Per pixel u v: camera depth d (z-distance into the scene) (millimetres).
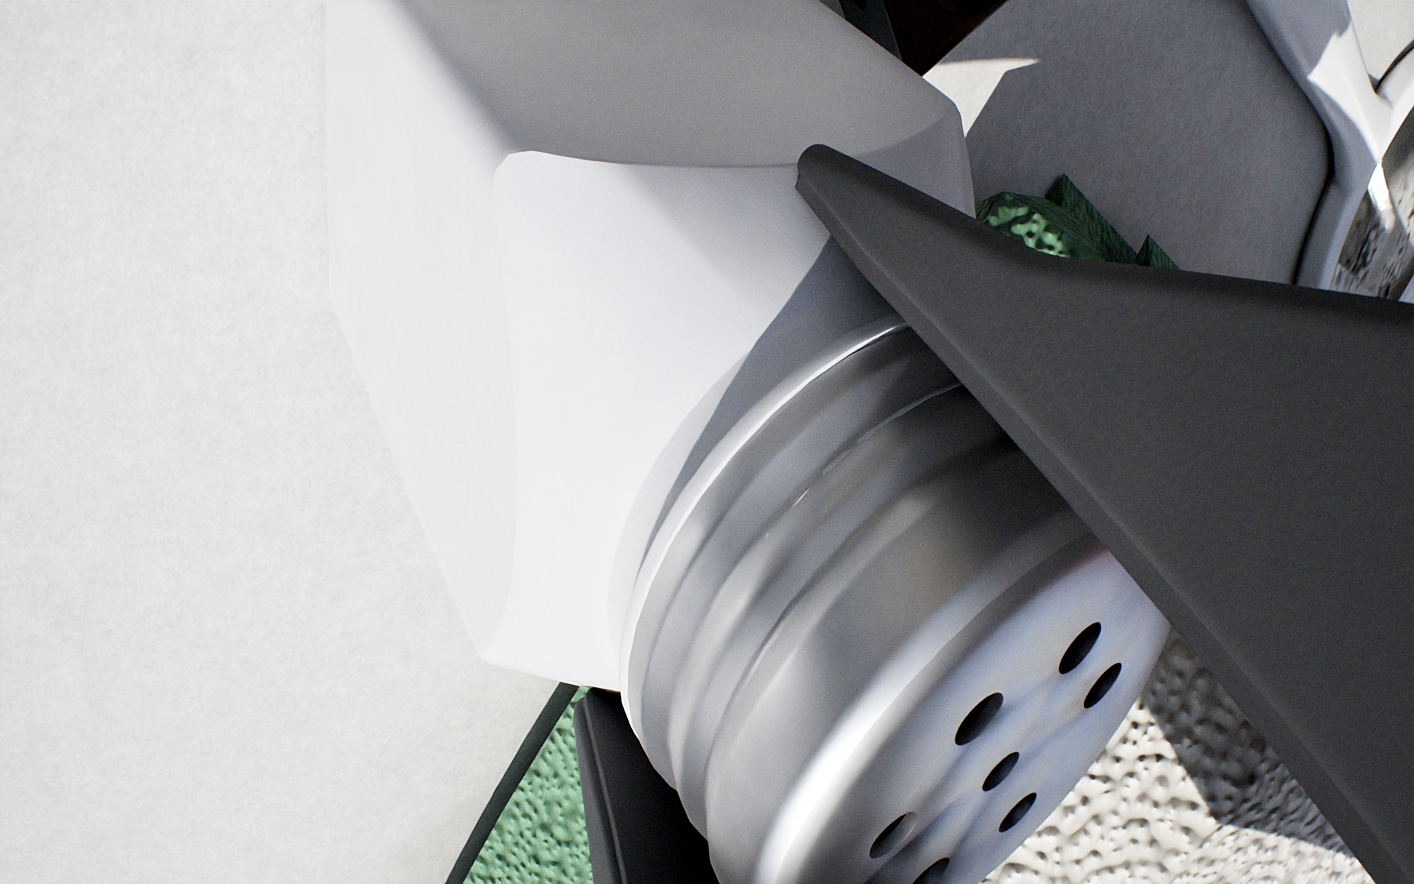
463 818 211
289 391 138
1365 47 248
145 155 109
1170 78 206
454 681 187
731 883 68
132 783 157
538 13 91
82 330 115
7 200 101
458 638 182
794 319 74
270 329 131
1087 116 198
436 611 176
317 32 114
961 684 61
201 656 152
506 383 77
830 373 69
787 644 63
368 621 168
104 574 134
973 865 82
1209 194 239
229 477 139
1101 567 63
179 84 107
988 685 63
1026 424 50
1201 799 118
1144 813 122
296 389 138
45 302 110
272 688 164
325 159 123
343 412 145
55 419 118
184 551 141
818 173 72
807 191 74
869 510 64
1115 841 124
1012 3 171
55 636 134
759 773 63
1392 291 327
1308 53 212
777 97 85
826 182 71
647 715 74
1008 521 61
